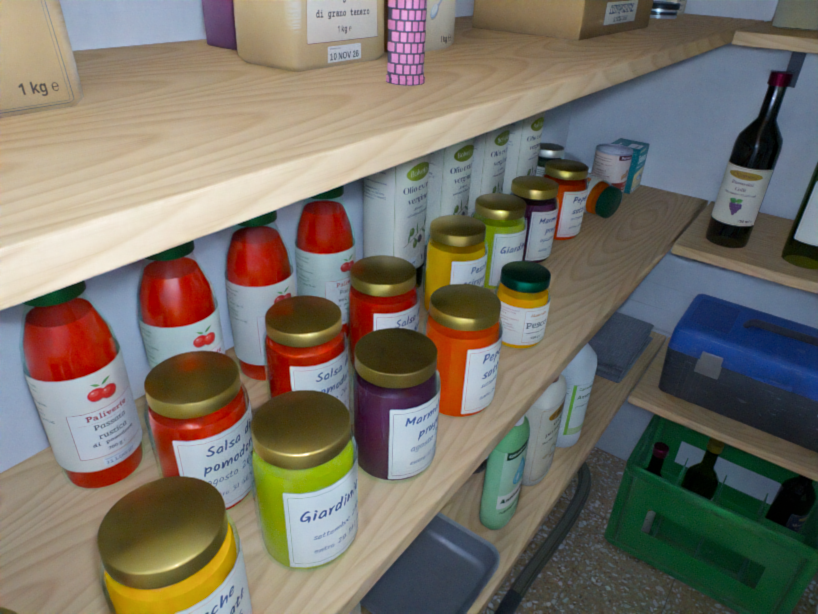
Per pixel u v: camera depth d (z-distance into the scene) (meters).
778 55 1.144
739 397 1.202
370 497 0.562
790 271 1.024
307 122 0.327
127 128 0.302
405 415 0.529
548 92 0.460
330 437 0.444
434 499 0.563
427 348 0.547
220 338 0.606
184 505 0.385
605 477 1.674
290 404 0.474
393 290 0.655
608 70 0.549
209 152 0.273
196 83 0.404
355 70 0.474
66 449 0.521
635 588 1.381
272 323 0.574
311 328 0.569
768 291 1.322
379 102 0.378
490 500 0.936
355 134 0.311
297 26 0.438
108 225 0.207
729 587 1.324
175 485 0.399
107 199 0.219
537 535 1.496
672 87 1.274
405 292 0.666
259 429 0.448
